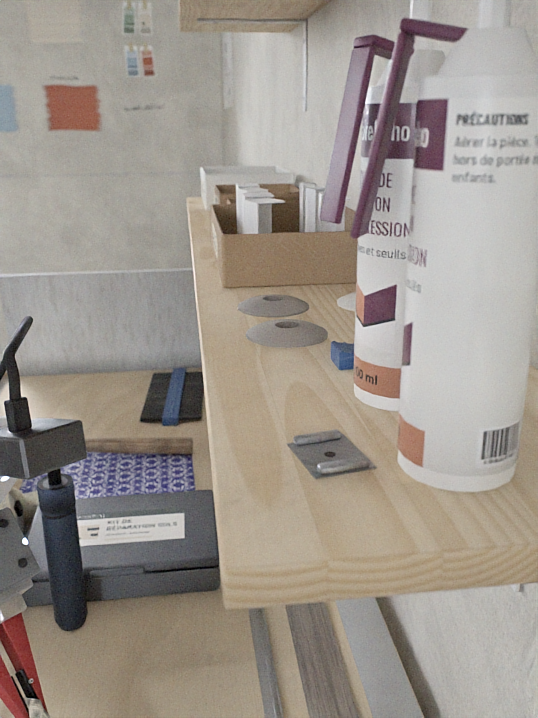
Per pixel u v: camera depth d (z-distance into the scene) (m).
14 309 1.407
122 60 3.371
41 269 3.641
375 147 0.281
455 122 0.251
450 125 0.252
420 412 0.292
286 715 0.639
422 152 0.266
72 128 3.441
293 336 0.485
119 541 0.824
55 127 3.430
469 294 0.266
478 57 0.249
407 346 0.295
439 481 0.295
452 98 0.249
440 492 0.294
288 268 0.648
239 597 0.249
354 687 0.670
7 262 3.608
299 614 0.762
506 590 0.499
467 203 0.257
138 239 3.653
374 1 0.758
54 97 3.386
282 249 0.642
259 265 0.644
